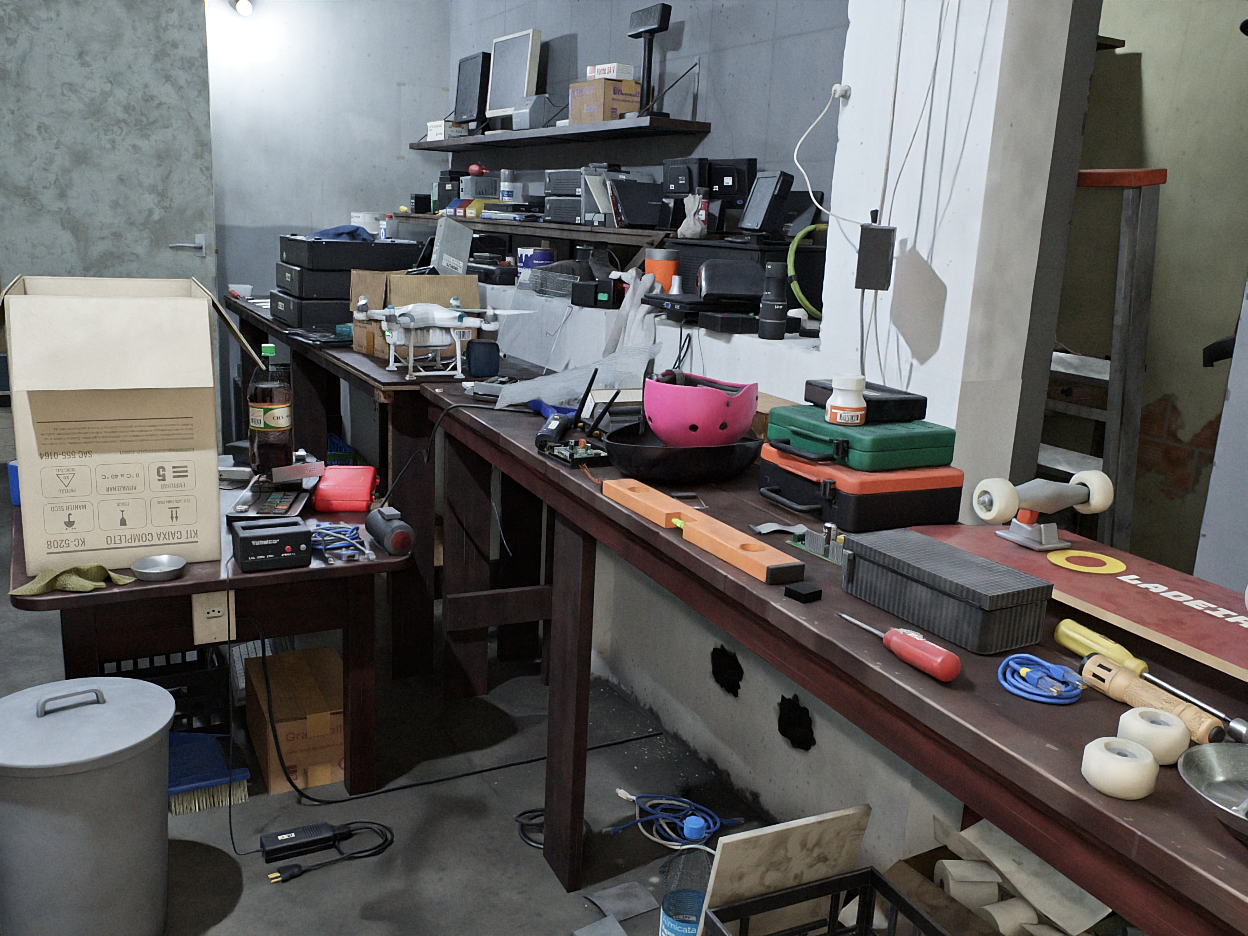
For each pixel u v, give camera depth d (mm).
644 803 2313
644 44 3353
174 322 1907
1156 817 801
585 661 1893
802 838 1562
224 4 4693
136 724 1692
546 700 2777
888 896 1621
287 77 4882
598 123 3455
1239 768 839
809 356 2042
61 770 1586
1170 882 757
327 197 5086
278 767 2266
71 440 1894
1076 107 2274
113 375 1855
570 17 4056
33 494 1888
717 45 3219
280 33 4827
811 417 1629
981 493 1276
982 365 1725
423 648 2872
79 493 1921
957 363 1714
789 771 2190
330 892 1960
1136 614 1098
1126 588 1168
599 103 3485
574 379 2445
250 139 4867
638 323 2549
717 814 2285
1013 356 1755
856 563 1235
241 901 1922
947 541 1328
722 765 2413
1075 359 2513
